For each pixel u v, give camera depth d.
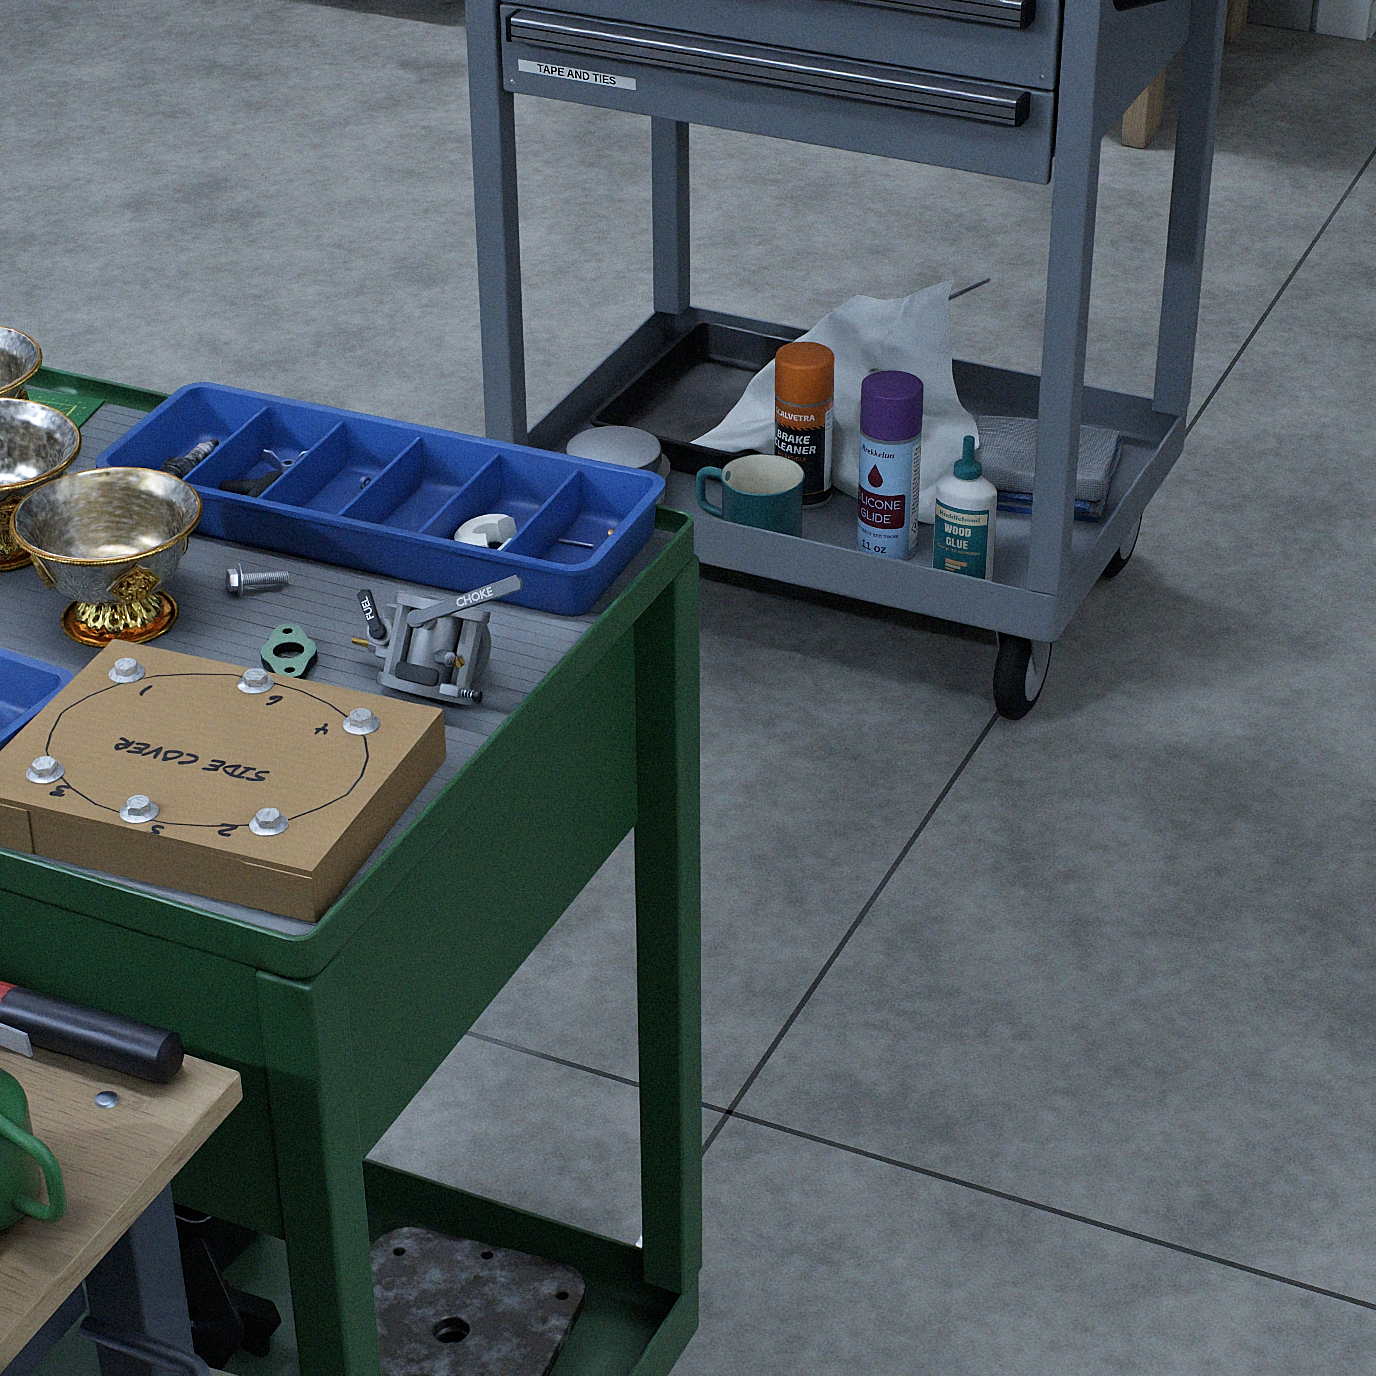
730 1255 2.532
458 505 1.854
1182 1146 2.641
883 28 2.784
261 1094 1.592
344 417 1.932
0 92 4.733
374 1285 2.252
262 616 1.799
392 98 4.693
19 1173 1.413
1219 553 3.499
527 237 4.252
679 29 2.880
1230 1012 2.795
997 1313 2.471
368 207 4.344
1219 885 2.960
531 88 2.986
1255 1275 2.505
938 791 3.100
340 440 1.934
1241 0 4.850
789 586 3.445
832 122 2.859
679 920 2.011
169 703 1.659
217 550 1.865
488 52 2.986
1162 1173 2.612
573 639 1.774
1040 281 4.118
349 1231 1.636
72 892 1.568
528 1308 2.230
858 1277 2.508
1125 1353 2.432
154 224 4.302
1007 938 2.893
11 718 1.705
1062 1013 2.797
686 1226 2.170
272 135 4.573
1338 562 3.480
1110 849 3.012
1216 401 3.818
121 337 3.998
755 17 2.836
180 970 1.569
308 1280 1.651
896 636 3.353
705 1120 2.676
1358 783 3.105
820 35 2.816
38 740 1.629
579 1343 2.236
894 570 3.096
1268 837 3.027
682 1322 2.214
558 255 4.201
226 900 1.562
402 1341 2.203
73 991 1.617
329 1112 1.579
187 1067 1.521
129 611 1.778
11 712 1.708
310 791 1.587
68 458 1.820
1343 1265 2.514
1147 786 3.104
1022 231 4.256
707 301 4.073
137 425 1.923
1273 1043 2.757
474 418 3.795
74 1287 1.413
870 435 3.109
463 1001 1.782
